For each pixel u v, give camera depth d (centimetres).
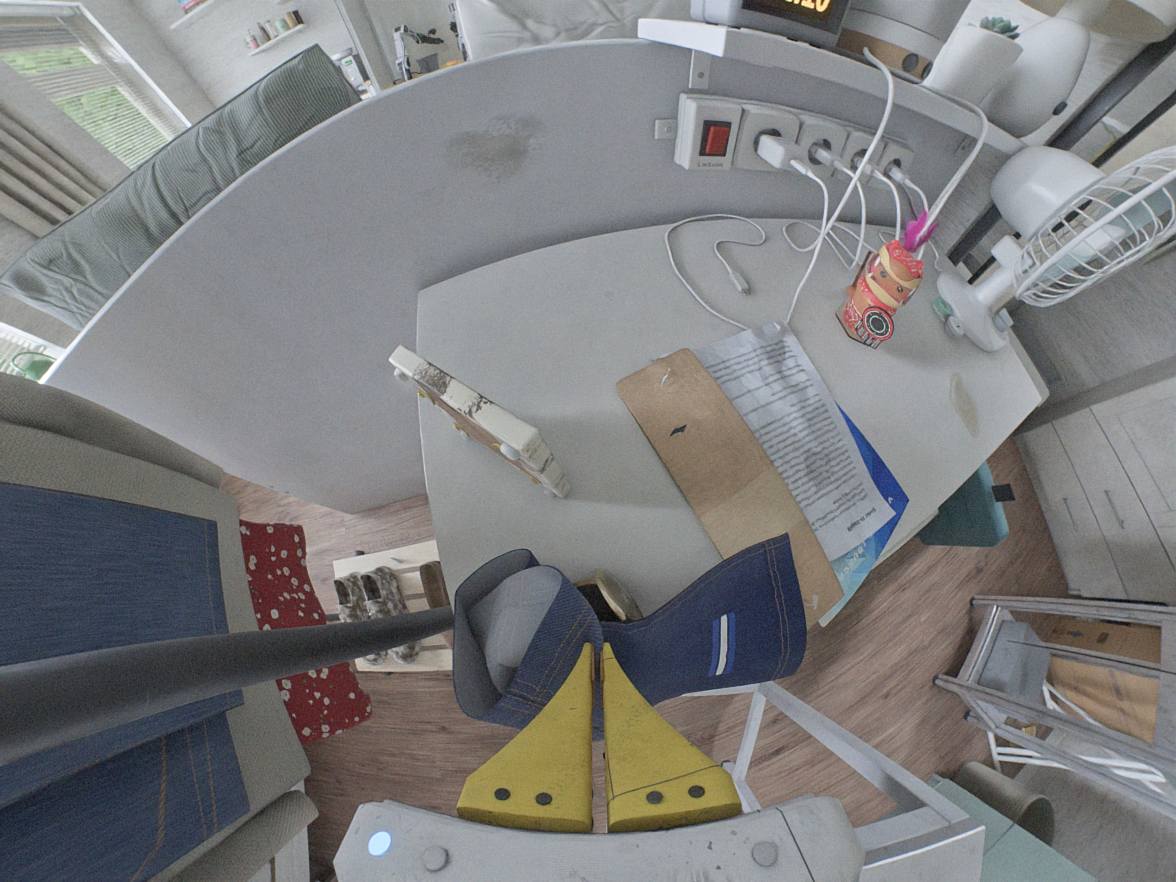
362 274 29.2
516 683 12.7
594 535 23.4
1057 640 48.2
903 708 60.5
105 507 7.5
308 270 24.7
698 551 22.6
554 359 28.5
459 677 13.9
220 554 20.7
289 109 13.2
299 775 13.8
